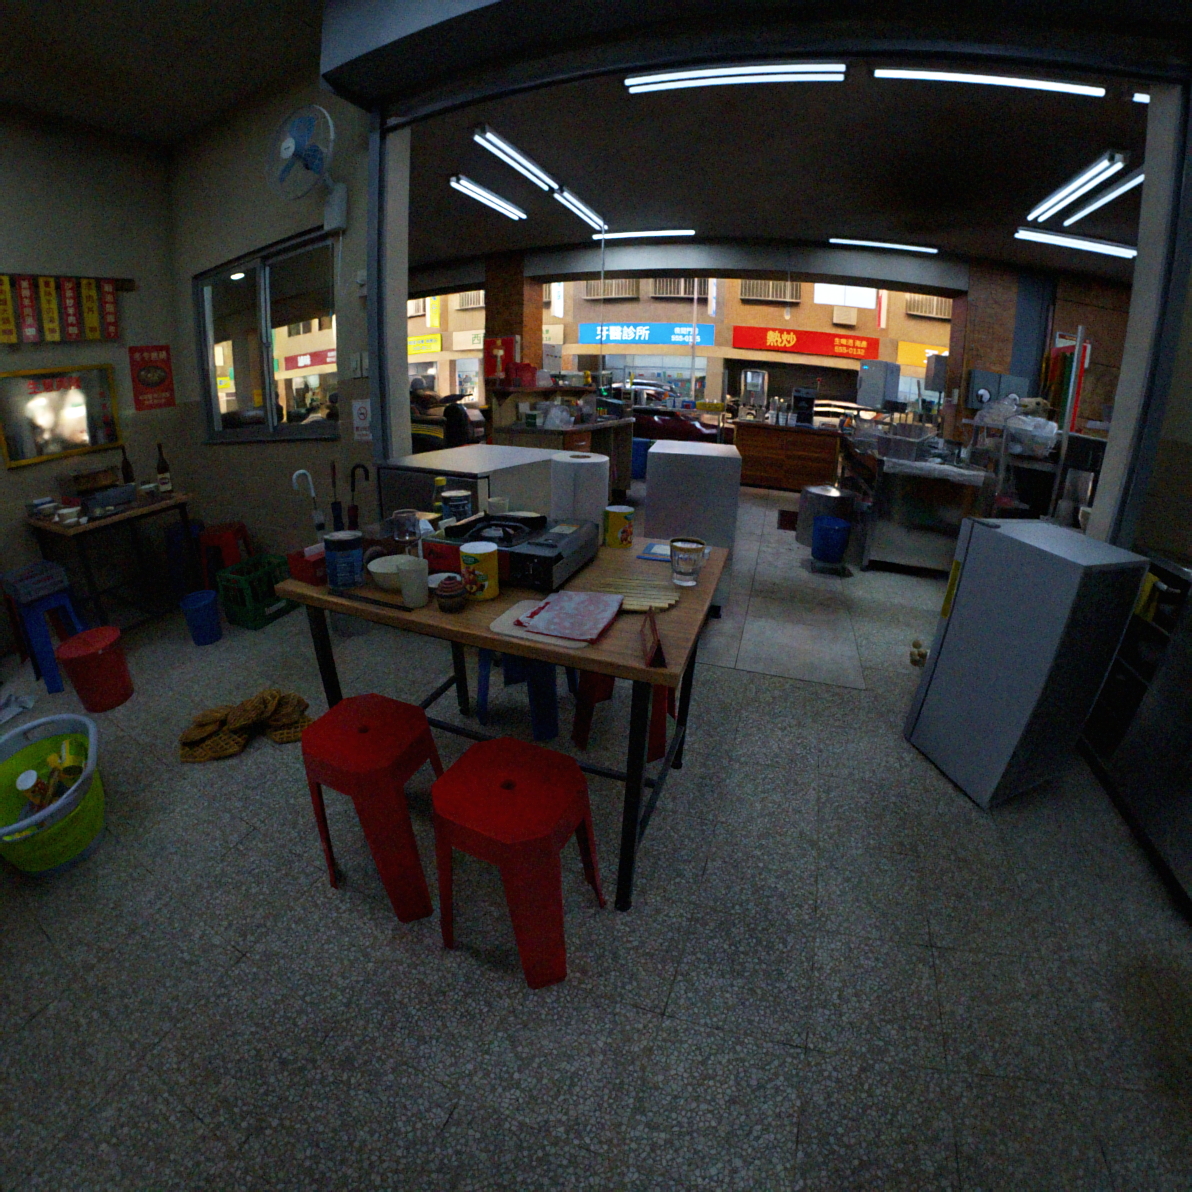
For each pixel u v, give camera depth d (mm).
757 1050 777
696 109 2389
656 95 2266
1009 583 1251
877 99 1971
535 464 2098
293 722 1732
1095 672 1215
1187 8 633
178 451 2859
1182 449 1150
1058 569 1084
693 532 2535
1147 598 1179
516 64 1452
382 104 1676
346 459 2422
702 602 1056
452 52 1383
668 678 804
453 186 3643
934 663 1567
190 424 2847
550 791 923
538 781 948
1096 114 1528
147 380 2531
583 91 2250
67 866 967
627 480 5358
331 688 1217
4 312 1639
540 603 1019
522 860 819
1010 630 1251
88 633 1716
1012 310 4143
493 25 1246
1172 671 1059
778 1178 552
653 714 1625
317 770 974
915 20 989
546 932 887
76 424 2159
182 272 2453
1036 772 1331
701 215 4367
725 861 1265
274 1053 708
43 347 1888
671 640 899
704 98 2255
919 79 1714
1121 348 3751
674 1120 662
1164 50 748
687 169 3301
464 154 3039
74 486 1945
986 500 2971
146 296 2369
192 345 2611
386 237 1932
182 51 1420
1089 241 2870
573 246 5614
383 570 1120
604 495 1360
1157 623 1168
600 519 1373
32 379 1870
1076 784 1361
